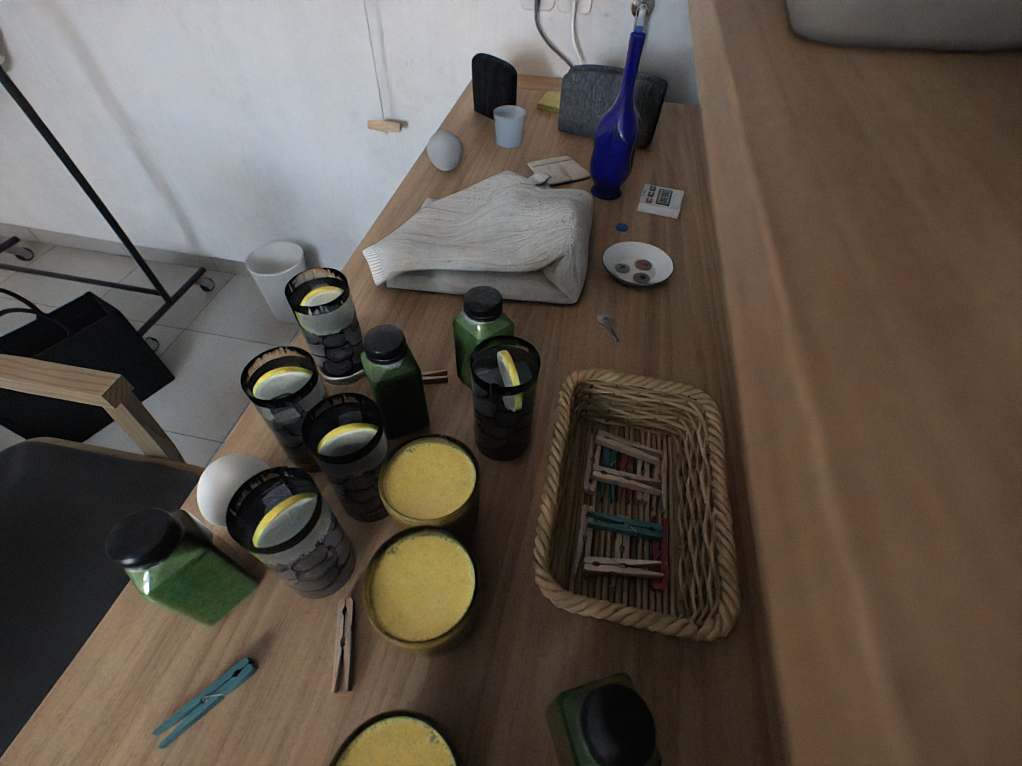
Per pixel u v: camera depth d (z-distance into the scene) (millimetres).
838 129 156
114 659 405
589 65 971
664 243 795
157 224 2005
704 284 729
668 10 1120
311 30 1312
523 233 708
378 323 665
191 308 1987
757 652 414
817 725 68
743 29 222
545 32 1201
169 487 880
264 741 371
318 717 381
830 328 97
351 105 1444
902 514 72
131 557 323
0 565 781
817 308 101
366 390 590
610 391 528
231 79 1464
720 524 412
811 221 122
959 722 56
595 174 845
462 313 516
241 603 433
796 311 100
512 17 1192
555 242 650
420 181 913
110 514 837
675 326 670
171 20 1376
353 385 595
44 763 365
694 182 925
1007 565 67
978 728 56
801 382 89
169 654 407
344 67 1366
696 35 276
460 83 1332
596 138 803
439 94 1367
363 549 465
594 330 662
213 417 1642
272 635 417
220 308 1990
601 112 983
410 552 364
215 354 1826
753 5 246
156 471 905
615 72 953
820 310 100
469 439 547
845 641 65
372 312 679
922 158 143
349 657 398
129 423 847
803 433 84
